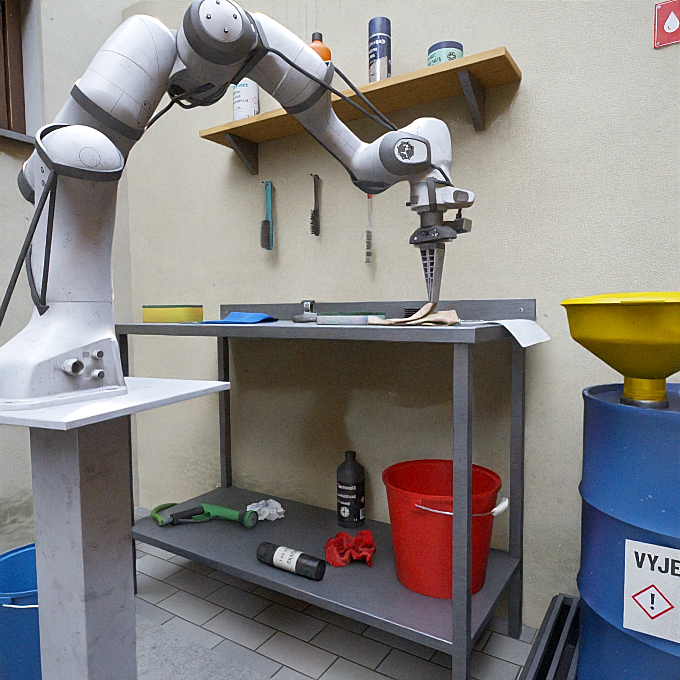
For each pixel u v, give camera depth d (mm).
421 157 1024
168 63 846
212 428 2108
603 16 1277
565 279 1360
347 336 1109
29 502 1985
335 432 1783
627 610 859
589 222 1321
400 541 1243
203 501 1837
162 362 2251
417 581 1221
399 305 1577
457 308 1479
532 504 1441
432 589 1205
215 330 1322
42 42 1980
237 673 1282
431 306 1107
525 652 1355
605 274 1309
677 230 1222
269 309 1854
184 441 2205
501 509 1189
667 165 1225
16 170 1915
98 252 781
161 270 2218
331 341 1769
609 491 910
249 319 1440
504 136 1421
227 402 1964
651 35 1227
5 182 1884
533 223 1394
